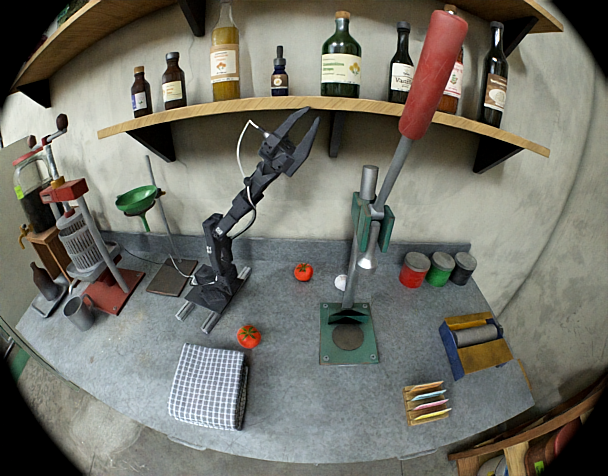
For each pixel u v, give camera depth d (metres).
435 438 0.284
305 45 0.412
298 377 0.429
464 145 0.523
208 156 0.572
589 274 0.428
